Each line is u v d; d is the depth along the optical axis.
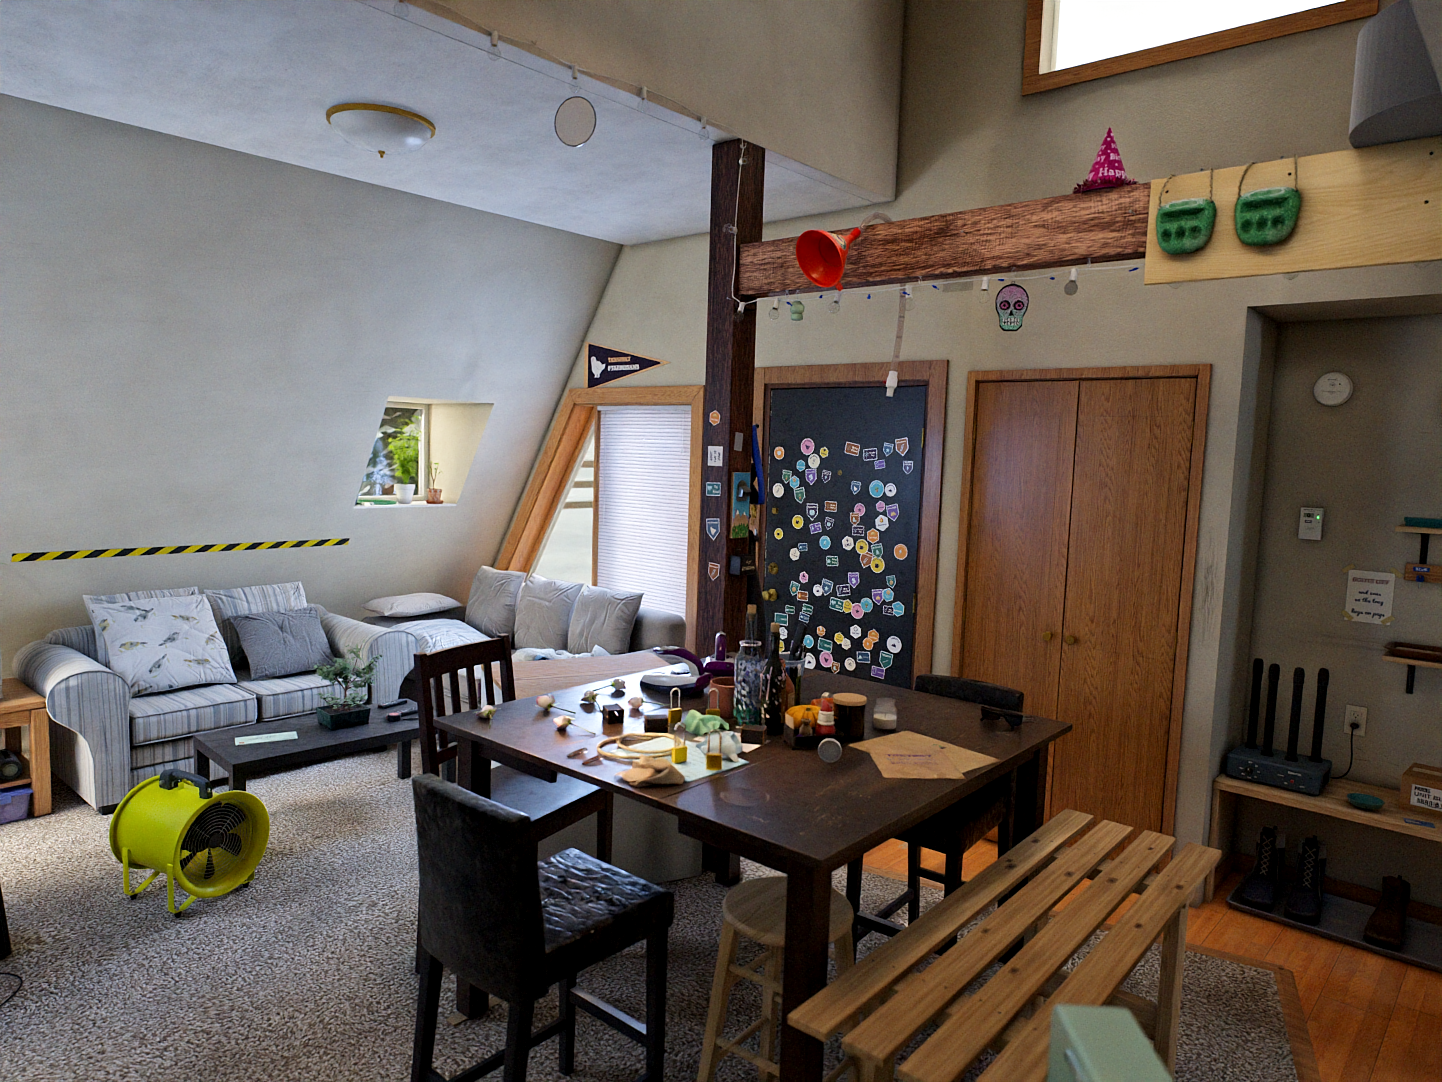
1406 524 3.496
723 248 3.678
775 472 4.981
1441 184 2.213
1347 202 2.336
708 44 3.433
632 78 3.184
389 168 4.163
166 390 4.464
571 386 6.037
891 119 4.343
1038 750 2.902
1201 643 3.643
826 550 4.790
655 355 5.523
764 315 4.974
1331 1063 2.770
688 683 3.096
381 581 6.115
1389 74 2.063
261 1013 2.844
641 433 5.678
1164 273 2.624
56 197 3.717
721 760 2.402
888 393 3.379
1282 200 2.391
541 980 2.042
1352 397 3.700
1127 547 3.808
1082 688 3.958
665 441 5.548
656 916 2.306
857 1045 1.782
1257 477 3.817
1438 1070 2.754
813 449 4.811
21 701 4.170
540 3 2.889
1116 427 3.813
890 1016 1.877
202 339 4.422
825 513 4.782
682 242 5.335
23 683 4.463
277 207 4.267
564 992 2.581
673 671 3.163
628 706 2.978
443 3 2.653
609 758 2.479
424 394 5.415
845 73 4.055
